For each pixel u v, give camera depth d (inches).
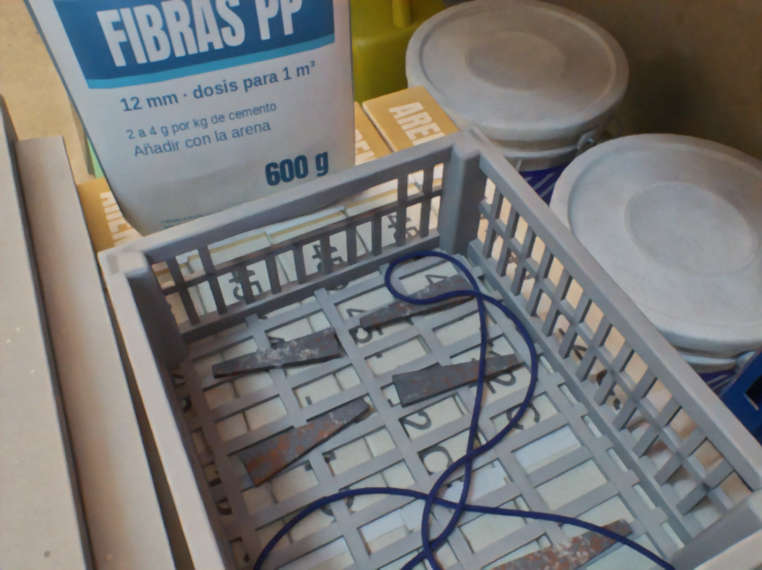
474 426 15.73
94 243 19.59
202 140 16.59
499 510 14.55
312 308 17.95
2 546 9.68
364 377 16.66
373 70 42.01
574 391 16.39
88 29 13.79
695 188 30.00
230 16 14.48
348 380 16.86
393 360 17.21
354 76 42.53
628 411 14.72
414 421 16.19
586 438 15.67
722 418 11.93
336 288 18.61
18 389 11.31
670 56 41.94
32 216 15.14
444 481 15.08
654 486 14.65
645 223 28.79
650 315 25.65
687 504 13.94
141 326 13.14
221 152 17.06
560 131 32.47
